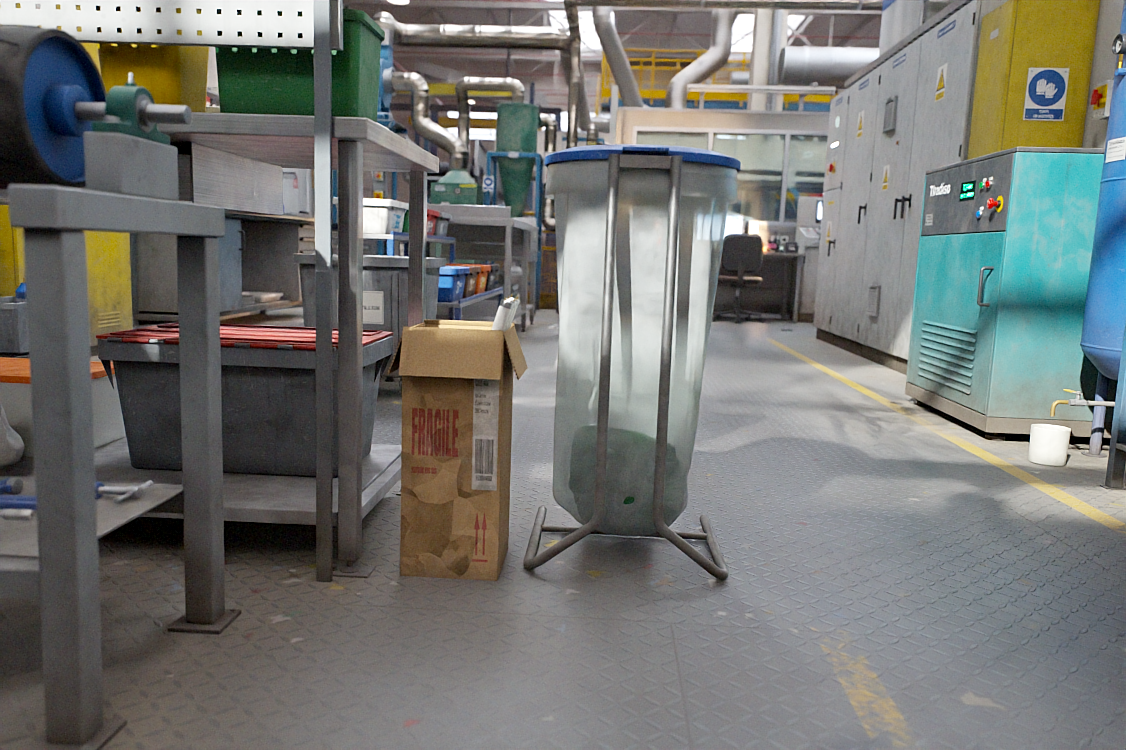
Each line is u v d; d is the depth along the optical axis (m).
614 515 1.958
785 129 9.976
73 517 1.126
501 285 7.303
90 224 1.124
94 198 1.130
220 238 6.153
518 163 9.622
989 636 1.632
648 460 1.930
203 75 1.826
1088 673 1.500
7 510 1.256
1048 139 4.223
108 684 1.346
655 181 2.134
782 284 10.134
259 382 2.017
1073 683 1.461
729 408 3.995
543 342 6.621
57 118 1.241
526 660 1.466
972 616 1.721
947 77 4.868
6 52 1.173
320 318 1.700
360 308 1.755
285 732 1.229
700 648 1.535
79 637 1.150
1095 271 3.032
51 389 1.104
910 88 5.470
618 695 1.361
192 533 1.524
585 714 1.302
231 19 1.664
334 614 1.623
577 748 1.213
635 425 3.518
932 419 3.896
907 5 6.871
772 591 1.810
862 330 6.251
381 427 3.307
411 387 1.767
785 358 6.110
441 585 1.779
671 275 1.744
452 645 1.512
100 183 1.201
